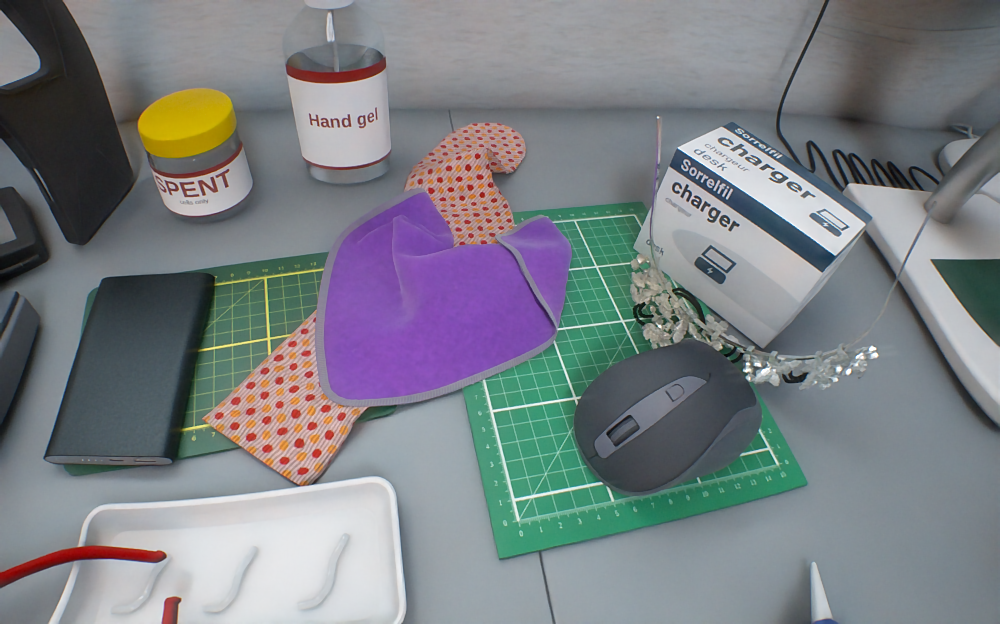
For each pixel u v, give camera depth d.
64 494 0.244
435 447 0.284
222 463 0.268
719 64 0.516
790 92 0.551
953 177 0.411
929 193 0.464
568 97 0.519
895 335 0.369
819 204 0.313
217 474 0.264
